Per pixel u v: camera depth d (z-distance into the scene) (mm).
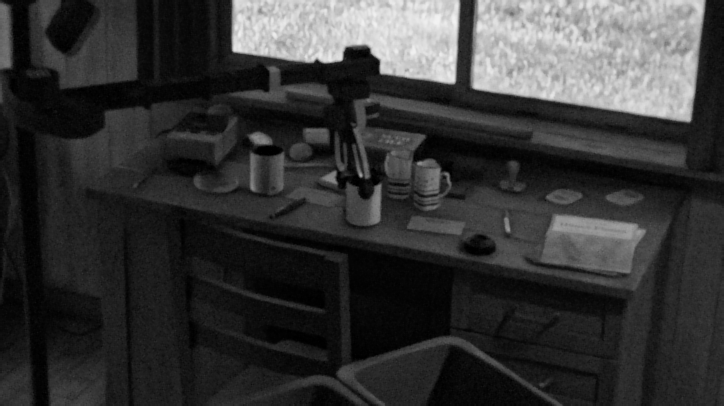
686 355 4138
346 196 3691
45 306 4875
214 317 3895
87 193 3865
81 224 4724
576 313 3521
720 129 3797
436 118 4087
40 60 4568
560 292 3509
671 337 4136
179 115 4457
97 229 4708
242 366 3907
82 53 4505
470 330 3639
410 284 4280
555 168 4088
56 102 3091
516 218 3751
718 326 4075
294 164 4011
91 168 4637
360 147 3582
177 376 4005
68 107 3111
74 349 4654
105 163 4612
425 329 4408
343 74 3433
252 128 4264
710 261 4019
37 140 4675
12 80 3142
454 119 4068
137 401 4084
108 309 4001
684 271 4056
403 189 3825
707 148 3829
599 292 3445
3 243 4864
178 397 4028
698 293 4063
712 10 3680
